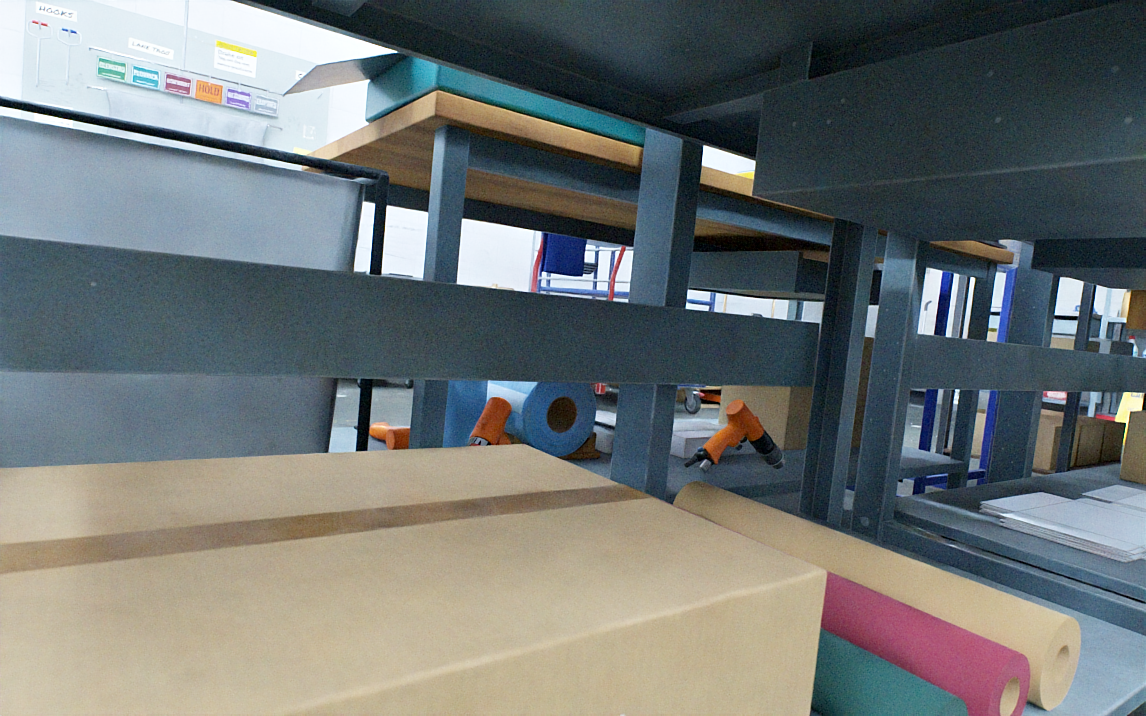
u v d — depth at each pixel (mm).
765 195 796
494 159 1041
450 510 548
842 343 1275
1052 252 1222
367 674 306
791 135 764
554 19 758
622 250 3510
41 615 328
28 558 387
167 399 866
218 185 861
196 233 856
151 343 662
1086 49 538
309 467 633
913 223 890
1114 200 650
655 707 405
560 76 916
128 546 417
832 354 1291
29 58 3297
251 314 710
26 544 405
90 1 3406
